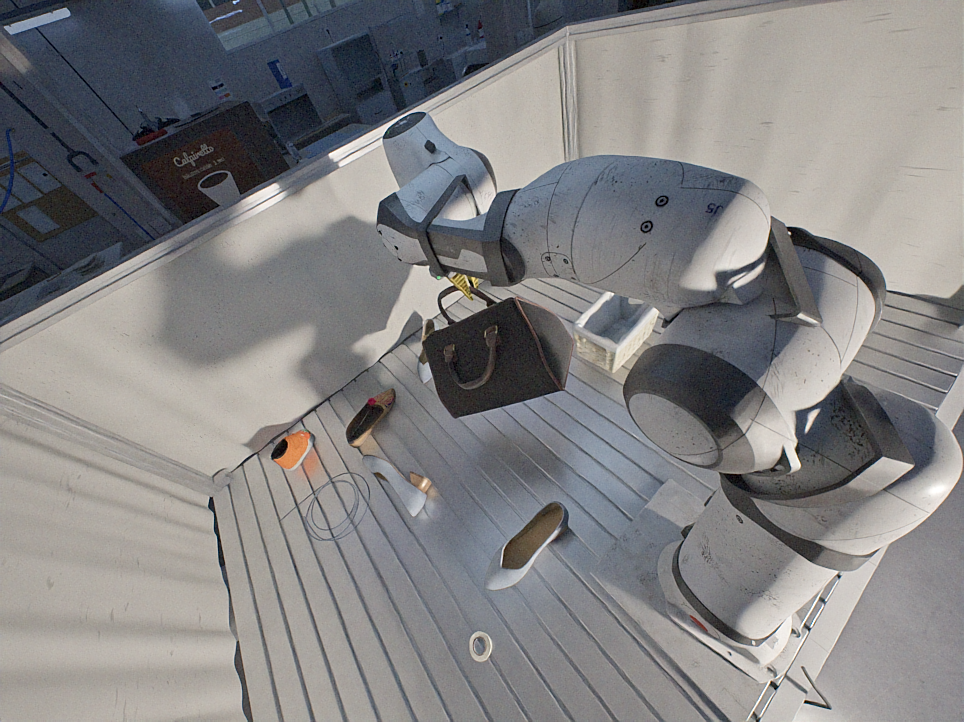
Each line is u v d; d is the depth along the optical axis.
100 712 0.554
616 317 1.124
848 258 0.247
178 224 2.413
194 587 0.852
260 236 0.923
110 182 2.130
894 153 0.822
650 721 0.589
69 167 2.007
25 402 0.766
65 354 0.799
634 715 0.598
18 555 0.603
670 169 0.240
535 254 0.317
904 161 0.816
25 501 0.677
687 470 0.820
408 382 1.247
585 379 1.057
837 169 0.912
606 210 0.255
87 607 0.641
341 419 1.234
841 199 0.943
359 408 1.229
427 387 1.220
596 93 1.249
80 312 0.782
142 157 1.449
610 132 1.304
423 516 0.918
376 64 5.521
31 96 1.824
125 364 0.874
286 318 1.069
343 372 1.295
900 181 0.839
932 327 0.884
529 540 0.799
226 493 1.143
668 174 0.237
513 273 0.336
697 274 0.227
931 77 0.723
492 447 0.993
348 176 0.989
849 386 0.239
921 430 0.221
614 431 0.928
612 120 1.272
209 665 0.762
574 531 0.801
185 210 1.609
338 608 0.841
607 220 0.254
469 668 0.695
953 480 0.215
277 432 1.246
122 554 0.763
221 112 1.533
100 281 0.742
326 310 1.134
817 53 0.813
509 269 0.334
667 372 0.234
